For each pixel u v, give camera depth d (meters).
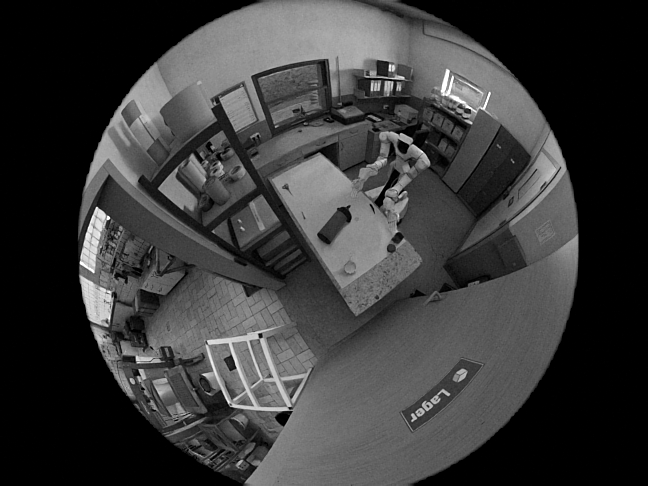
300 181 1.594
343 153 2.148
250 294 1.912
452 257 1.712
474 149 1.341
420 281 1.801
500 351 0.132
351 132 1.845
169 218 0.421
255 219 1.113
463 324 0.372
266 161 1.568
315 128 1.780
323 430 0.257
